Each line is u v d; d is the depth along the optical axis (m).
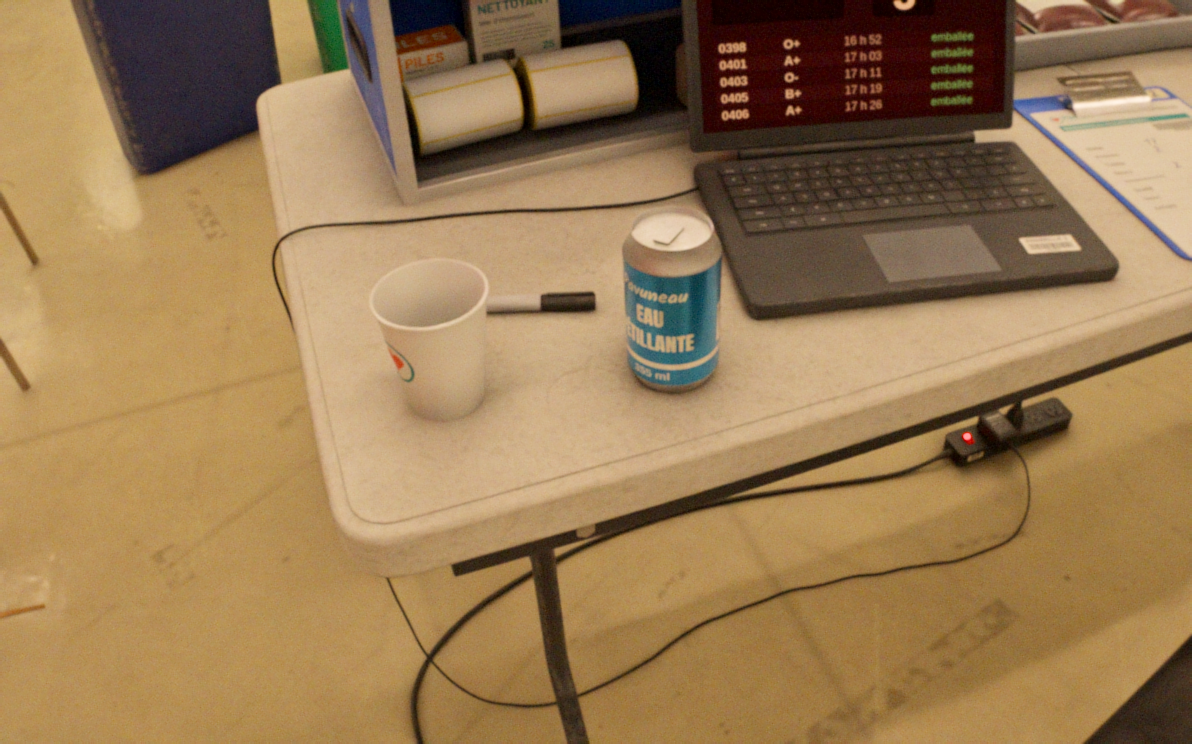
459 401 0.729
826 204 0.899
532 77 1.000
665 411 0.735
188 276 2.238
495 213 0.945
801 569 1.542
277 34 3.330
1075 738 1.277
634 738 1.341
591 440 0.717
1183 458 1.651
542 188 0.976
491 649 1.463
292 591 1.557
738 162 0.962
